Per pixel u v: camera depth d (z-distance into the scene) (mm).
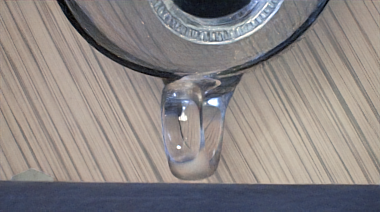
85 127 448
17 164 451
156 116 444
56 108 452
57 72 454
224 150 437
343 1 439
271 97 437
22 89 456
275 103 437
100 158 445
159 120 444
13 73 458
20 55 459
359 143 428
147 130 444
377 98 430
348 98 432
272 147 434
